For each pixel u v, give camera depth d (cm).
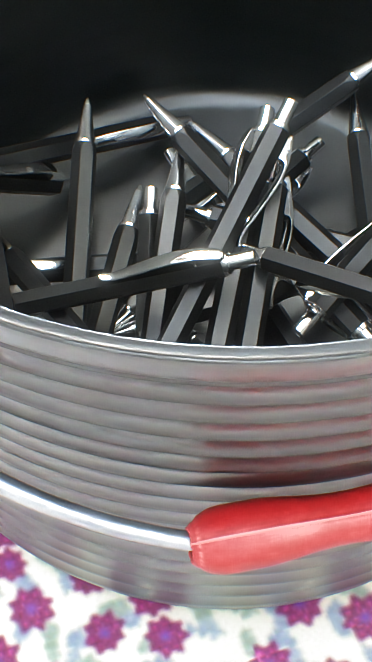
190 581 62.2
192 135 70.1
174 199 69.7
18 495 52.3
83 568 63.9
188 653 65.1
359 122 73.0
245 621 65.8
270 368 45.2
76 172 71.8
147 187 70.8
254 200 67.3
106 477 54.2
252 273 67.2
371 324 69.2
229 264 65.3
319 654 65.1
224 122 78.7
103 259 71.1
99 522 52.6
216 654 65.1
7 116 75.6
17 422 52.6
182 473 52.7
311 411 48.4
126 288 66.5
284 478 52.9
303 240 69.2
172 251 69.0
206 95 79.2
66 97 77.2
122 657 65.0
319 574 62.4
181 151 70.3
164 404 48.1
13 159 72.6
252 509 52.8
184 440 50.3
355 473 53.5
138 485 54.2
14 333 45.9
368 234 67.9
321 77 77.9
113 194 76.4
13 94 75.2
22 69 74.8
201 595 63.5
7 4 72.2
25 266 69.9
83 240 70.7
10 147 72.9
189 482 53.3
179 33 76.9
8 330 45.8
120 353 45.1
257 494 54.0
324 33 76.3
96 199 76.2
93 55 76.4
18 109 75.9
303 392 47.1
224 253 65.3
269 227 67.7
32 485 57.5
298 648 65.3
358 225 71.1
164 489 54.1
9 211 75.8
